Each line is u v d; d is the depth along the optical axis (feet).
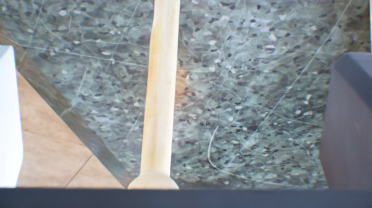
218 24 0.821
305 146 1.086
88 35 0.845
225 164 1.147
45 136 7.134
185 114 1.006
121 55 0.880
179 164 1.150
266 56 0.876
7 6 0.799
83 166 7.740
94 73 0.918
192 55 0.877
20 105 6.596
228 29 0.829
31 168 7.807
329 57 0.874
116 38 0.849
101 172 7.856
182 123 1.030
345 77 0.299
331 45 0.852
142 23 0.822
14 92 0.320
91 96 0.968
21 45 0.866
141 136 1.068
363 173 0.269
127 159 1.138
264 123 1.025
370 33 0.829
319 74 0.908
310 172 1.167
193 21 0.817
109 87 0.947
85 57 0.886
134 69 0.907
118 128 1.047
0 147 0.293
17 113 0.328
